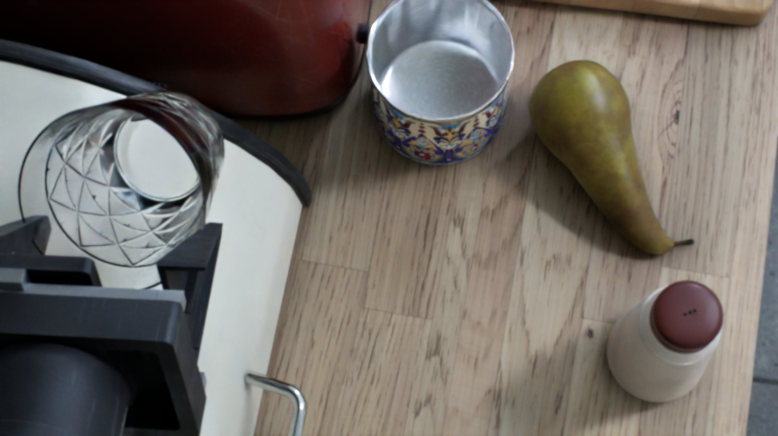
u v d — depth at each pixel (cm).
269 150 75.4
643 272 81.4
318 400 79.5
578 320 80.6
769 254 175.3
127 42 74.6
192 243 52.9
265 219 76.1
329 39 75.8
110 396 47.6
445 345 80.4
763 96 84.8
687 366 71.5
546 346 80.2
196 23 71.5
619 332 76.7
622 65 85.7
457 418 79.0
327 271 82.0
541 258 81.9
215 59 75.7
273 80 78.3
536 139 84.3
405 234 82.6
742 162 83.5
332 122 85.0
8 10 72.4
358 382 79.8
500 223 82.7
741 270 81.3
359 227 82.8
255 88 79.4
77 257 48.7
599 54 86.0
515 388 79.5
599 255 81.9
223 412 72.8
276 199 77.3
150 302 47.8
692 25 86.5
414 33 84.0
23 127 66.7
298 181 79.0
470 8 80.2
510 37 77.7
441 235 82.5
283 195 78.1
